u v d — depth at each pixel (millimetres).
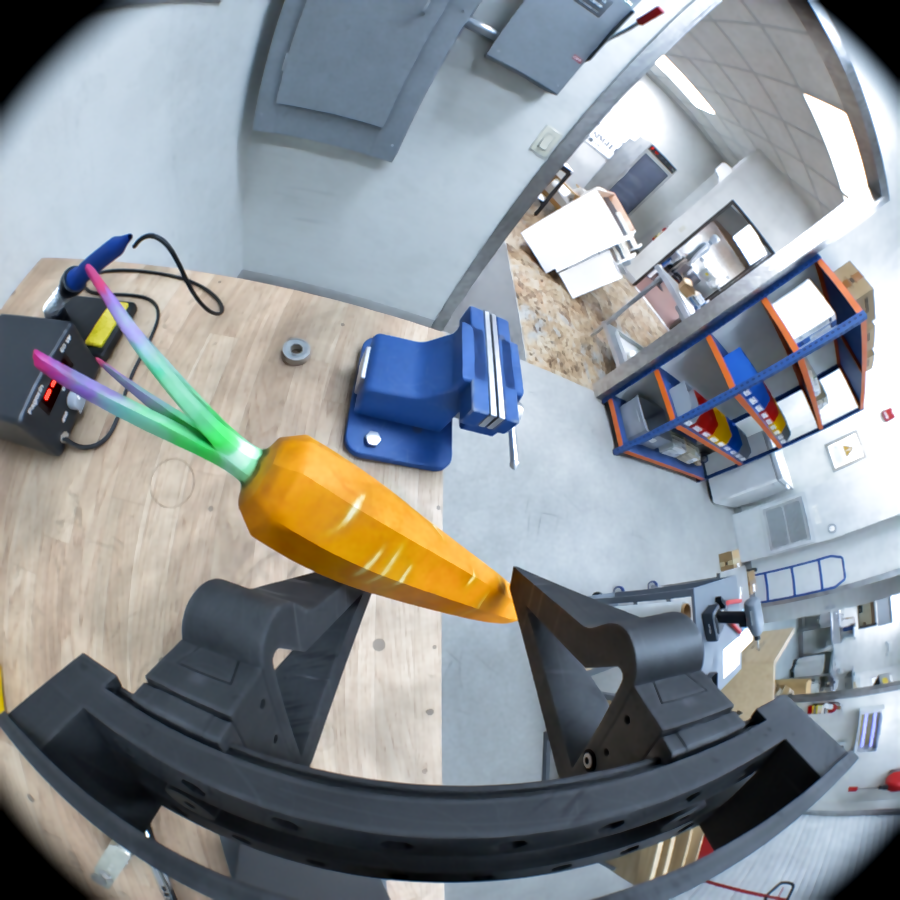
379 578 77
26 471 144
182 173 448
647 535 2015
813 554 2120
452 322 1844
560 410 2007
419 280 1394
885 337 1037
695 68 1278
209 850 99
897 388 1318
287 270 1261
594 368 2443
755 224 2473
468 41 450
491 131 754
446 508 1387
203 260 801
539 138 762
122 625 170
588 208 2119
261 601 51
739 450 2150
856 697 1058
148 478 230
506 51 428
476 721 1073
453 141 793
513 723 1130
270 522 59
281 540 63
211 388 292
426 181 940
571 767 56
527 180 927
